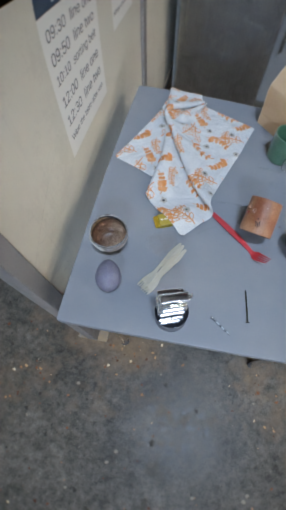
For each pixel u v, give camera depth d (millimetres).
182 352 1345
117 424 1213
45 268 695
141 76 1203
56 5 445
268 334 661
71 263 863
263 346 650
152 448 1191
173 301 522
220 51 1508
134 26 928
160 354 1333
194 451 1200
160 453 1186
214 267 710
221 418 1257
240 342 649
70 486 1107
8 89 410
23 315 1342
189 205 755
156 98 909
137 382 1282
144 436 1205
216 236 741
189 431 1227
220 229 750
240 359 1356
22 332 1314
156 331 642
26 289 612
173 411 1251
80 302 651
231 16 1312
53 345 1307
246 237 748
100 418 1216
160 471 1160
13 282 574
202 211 757
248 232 754
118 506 1097
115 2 701
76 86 637
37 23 416
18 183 508
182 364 1326
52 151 607
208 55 1542
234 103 932
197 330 651
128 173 789
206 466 1181
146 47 1112
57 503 1077
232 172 821
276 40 1417
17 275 546
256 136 883
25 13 373
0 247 473
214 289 689
